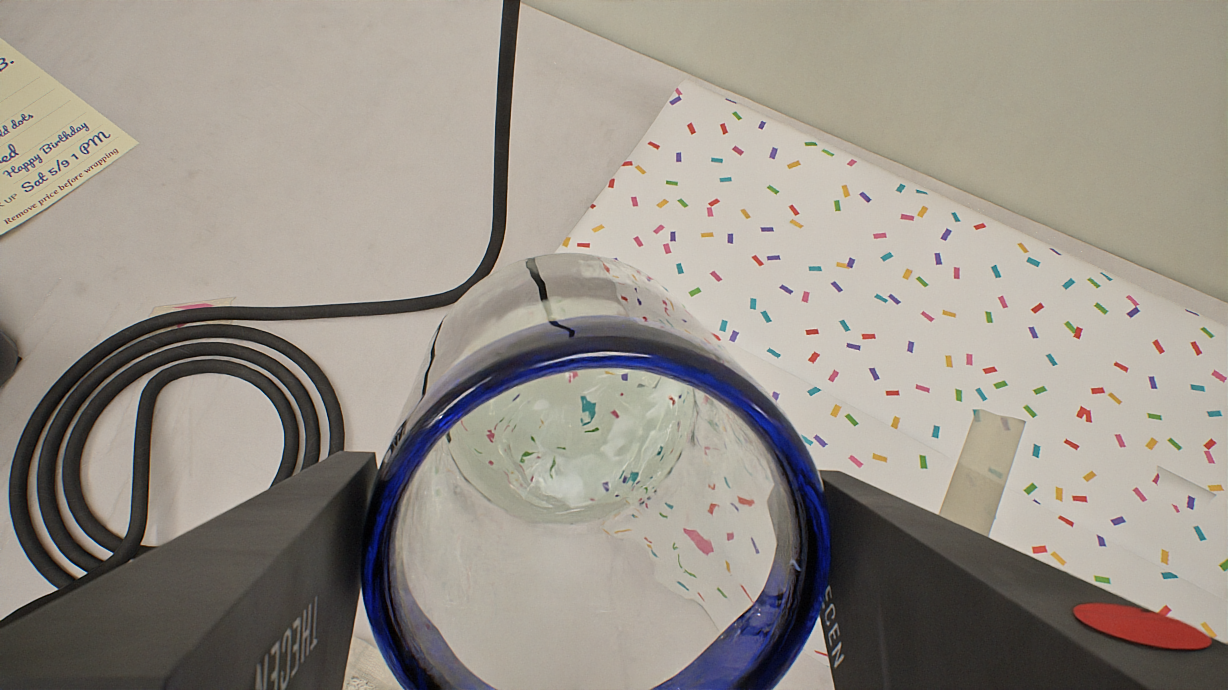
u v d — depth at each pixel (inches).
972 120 17.45
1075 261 14.97
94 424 15.38
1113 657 3.32
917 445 13.34
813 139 16.05
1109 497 13.06
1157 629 3.64
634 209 15.31
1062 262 14.91
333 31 20.18
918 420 13.53
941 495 12.97
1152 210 17.03
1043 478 13.16
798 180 15.63
